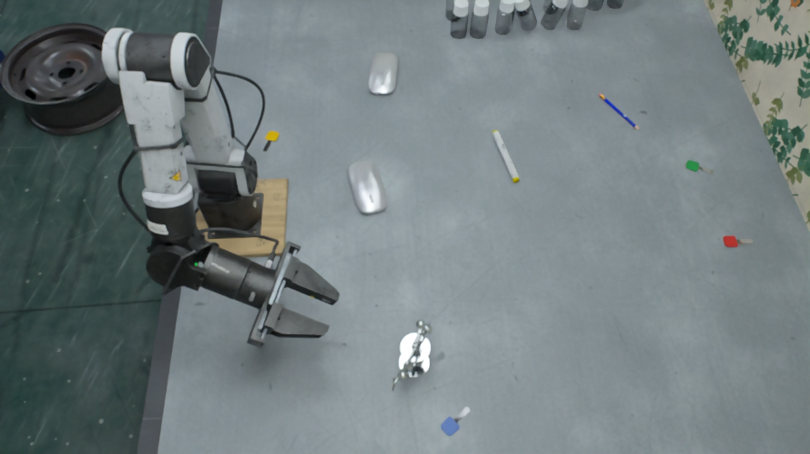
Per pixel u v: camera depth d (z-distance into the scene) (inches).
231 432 35.11
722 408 36.11
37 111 89.32
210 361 37.25
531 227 42.38
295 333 32.27
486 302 39.45
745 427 35.56
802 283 40.38
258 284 31.85
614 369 37.26
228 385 36.51
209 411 35.71
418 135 46.47
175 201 29.22
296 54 50.75
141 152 28.34
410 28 52.50
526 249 41.49
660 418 35.77
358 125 46.91
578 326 38.67
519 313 39.08
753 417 35.86
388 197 43.54
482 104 48.14
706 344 38.14
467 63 50.43
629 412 35.94
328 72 49.74
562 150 45.87
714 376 37.10
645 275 40.57
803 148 42.71
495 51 51.18
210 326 38.41
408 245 41.55
